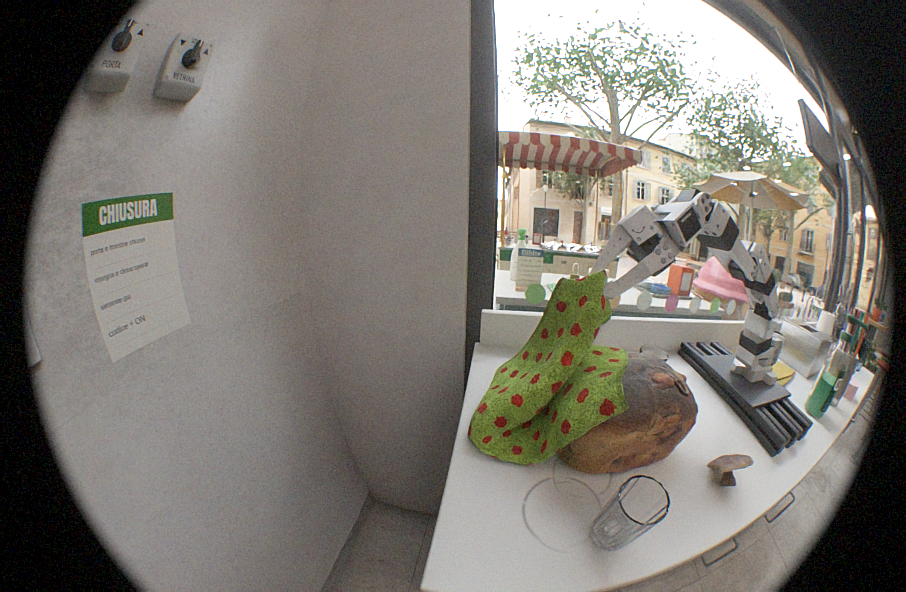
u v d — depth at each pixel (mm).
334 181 426
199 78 108
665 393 156
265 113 286
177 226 183
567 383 212
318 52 329
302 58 306
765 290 149
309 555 342
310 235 469
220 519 166
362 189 423
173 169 151
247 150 279
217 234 261
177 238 186
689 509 97
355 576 433
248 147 279
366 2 272
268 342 393
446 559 109
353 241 457
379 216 435
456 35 299
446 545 121
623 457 159
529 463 191
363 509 693
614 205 9153
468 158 397
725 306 820
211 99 164
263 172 332
